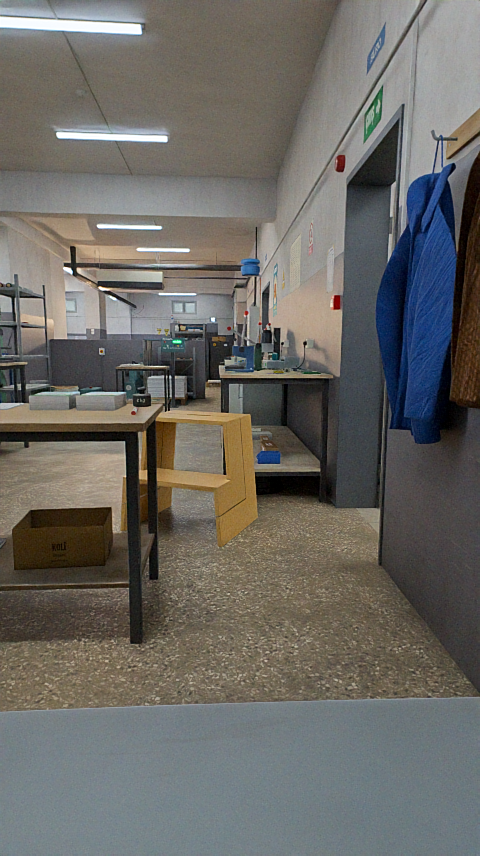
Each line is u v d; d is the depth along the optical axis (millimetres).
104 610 2084
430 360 1652
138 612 1830
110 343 10942
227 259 13032
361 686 1625
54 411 1992
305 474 3548
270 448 3926
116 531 2986
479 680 1598
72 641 1865
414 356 1710
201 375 11142
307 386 4569
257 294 10134
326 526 3090
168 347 9210
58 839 148
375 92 2630
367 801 160
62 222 9410
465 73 1689
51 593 2229
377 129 2594
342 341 3282
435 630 1912
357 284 3234
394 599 2191
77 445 5657
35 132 5548
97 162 6393
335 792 163
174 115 5105
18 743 183
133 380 9580
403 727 191
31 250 9812
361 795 162
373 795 162
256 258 9690
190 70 4296
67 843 146
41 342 10327
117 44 3952
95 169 6640
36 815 155
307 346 4284
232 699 1560
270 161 6306
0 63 4241
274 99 4771
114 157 6221
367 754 178
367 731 189
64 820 153
